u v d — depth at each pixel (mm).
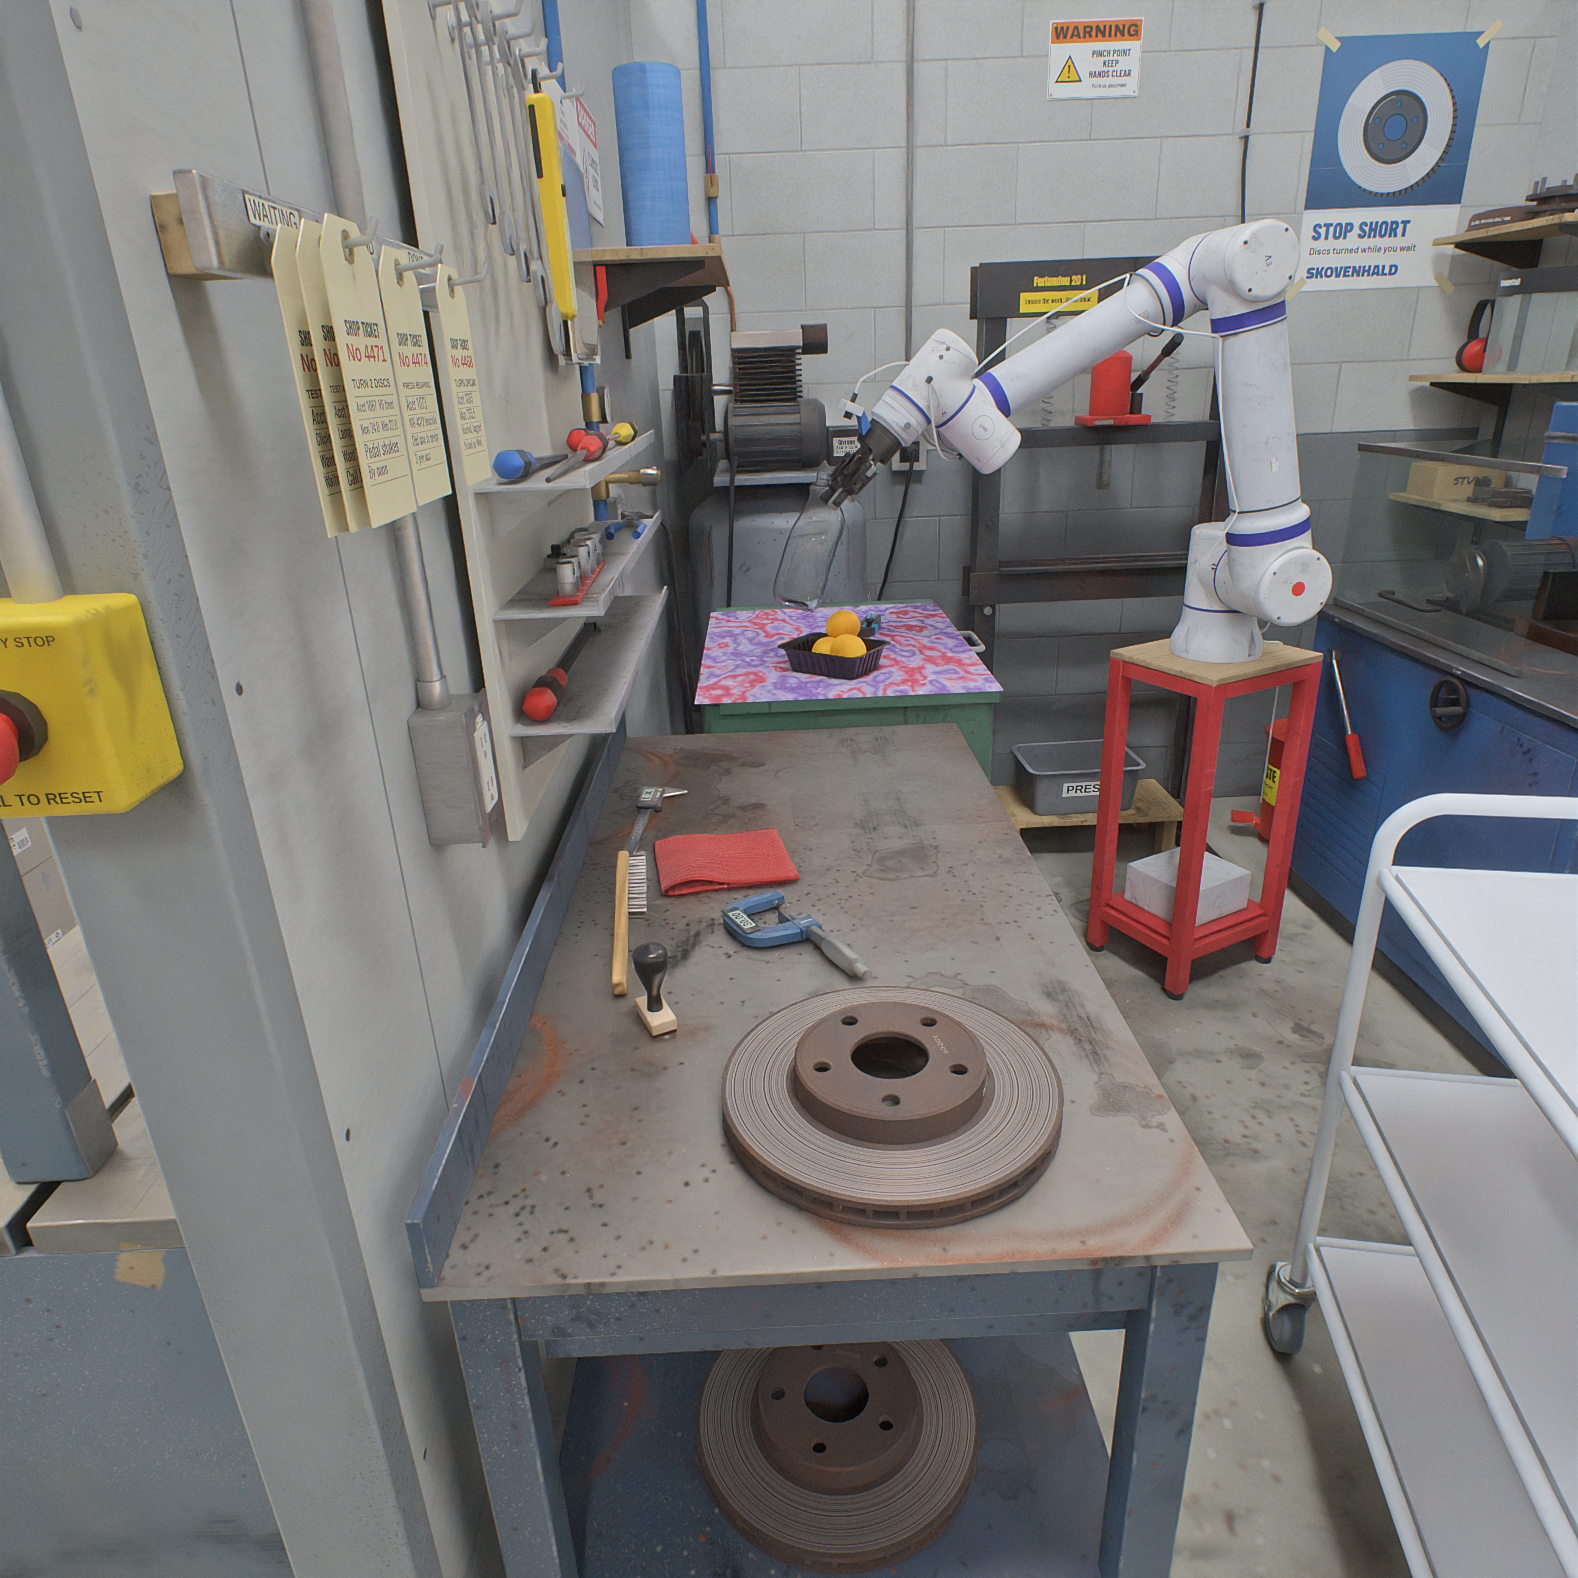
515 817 1031
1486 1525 1140
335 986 664
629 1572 917
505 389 1062
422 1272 698
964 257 2979
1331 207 2953
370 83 800
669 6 2739
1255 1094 2181
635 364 2498
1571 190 2557
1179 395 3134
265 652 591
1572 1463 898
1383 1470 1200
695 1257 721
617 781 1570
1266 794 3215
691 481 3190
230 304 569
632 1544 939
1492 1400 956
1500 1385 968
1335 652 2628
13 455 442
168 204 496
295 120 663
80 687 440
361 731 725
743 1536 938
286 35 655
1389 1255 1482
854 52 2788
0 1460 1016
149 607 483
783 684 1957
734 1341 803
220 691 535
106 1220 911
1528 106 2876
